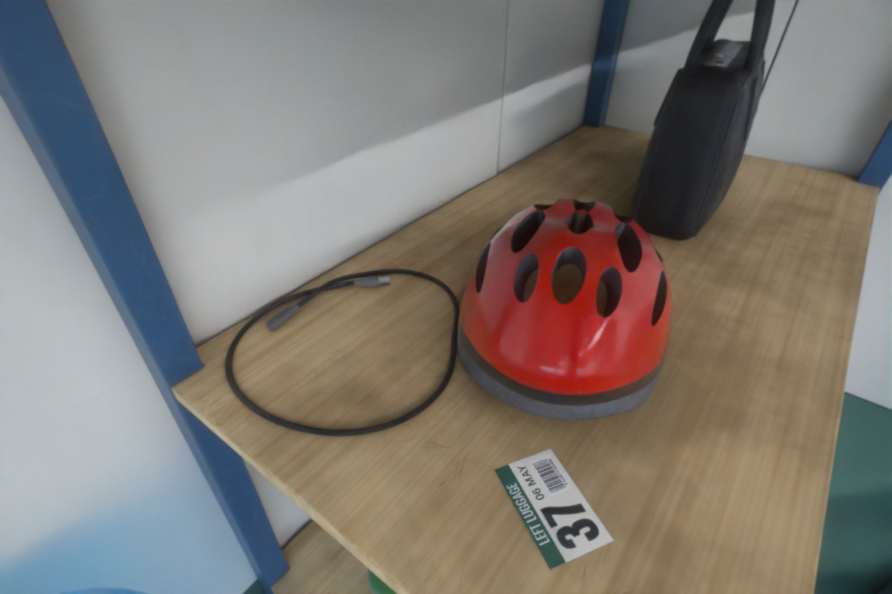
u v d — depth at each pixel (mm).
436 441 396
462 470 375
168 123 390
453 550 326
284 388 439
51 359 387
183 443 522
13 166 325
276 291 546
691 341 495
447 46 618
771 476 374
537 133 903
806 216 716
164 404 485
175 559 578
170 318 413
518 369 365
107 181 337
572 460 383
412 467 376
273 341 488
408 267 597
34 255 353
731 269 602
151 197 401
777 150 903
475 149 758
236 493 561
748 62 575
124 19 343
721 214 719
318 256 578
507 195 761
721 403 431
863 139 825
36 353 378
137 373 450
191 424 473
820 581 1320
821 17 785
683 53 918
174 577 588
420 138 644
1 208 328
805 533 339
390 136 598
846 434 1083
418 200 692
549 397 367
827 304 547
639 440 398
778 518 347
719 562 322
